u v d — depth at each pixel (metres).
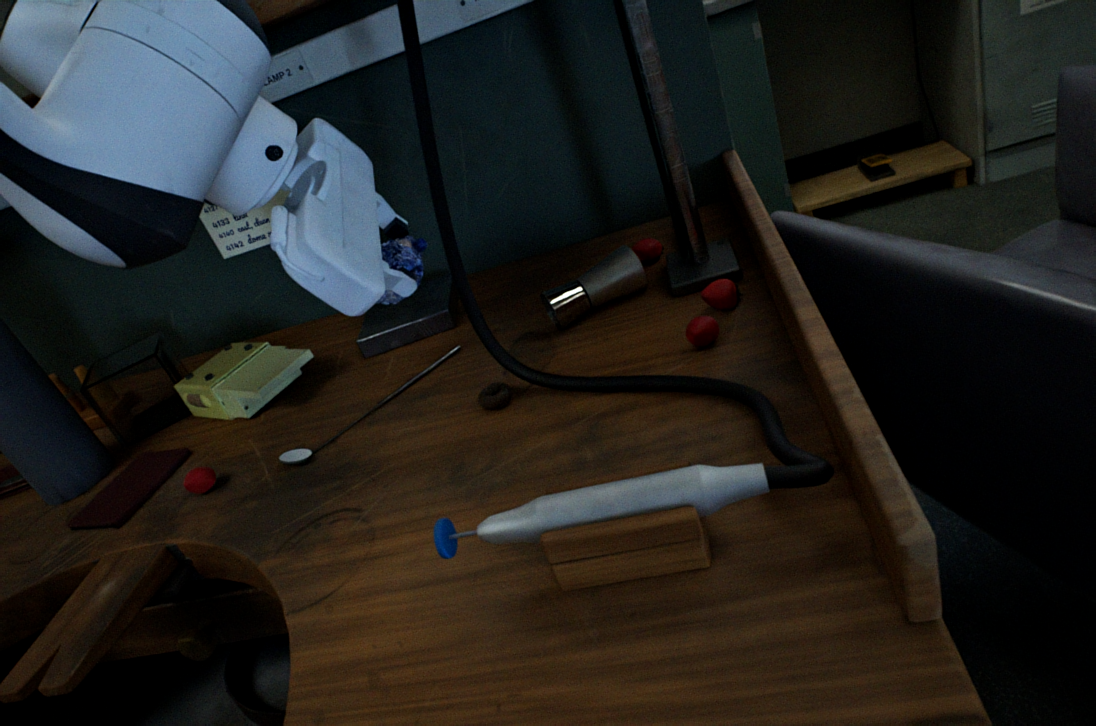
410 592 0.416
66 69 0.386
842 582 0.324
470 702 0.338
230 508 0.567
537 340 0.629
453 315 0.716
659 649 0.327
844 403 0.348
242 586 0.601
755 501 0.383
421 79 0.502
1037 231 1.366
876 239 1.011
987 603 1.269
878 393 1.135
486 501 0.463
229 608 0.609
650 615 0.345
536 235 0.798
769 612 0.324
